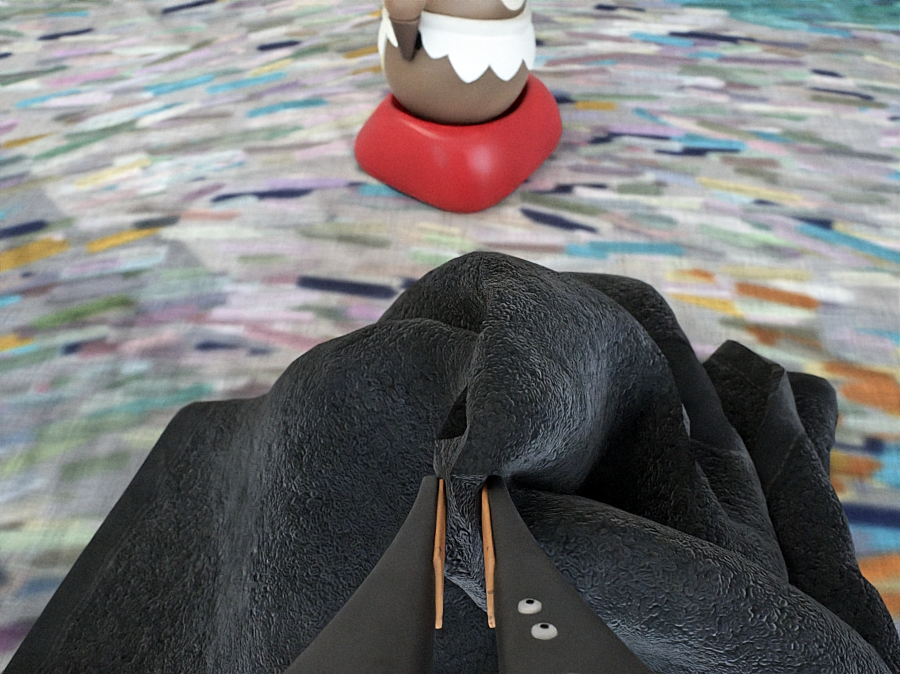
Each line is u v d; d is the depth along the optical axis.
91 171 0.375
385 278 0.322
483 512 0.147
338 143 0.384
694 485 0.194
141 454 0.269
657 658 0.170
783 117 0.387
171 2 0.485
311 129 0.392
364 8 0.473
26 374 0.294
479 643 0.189
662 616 0.157
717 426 0.234
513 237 0.336
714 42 0.435
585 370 0.181
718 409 0.238
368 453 0.196
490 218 0.344
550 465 0.176
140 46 0.451
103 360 0.298
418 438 0.196
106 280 0.326
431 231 0.340
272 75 0.426
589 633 0.101
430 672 0.103
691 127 0.384
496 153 0.330
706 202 0.347
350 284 0.320
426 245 0.334
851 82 0.405
